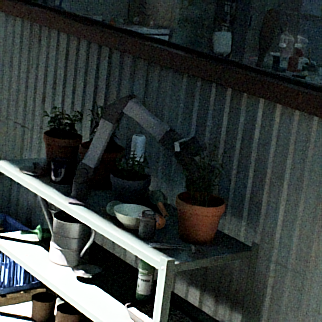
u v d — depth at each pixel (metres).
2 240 3.956
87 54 4.152
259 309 3.351
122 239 3.171
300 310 3.166
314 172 3.087
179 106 3.631
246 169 3.358
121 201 3.467
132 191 3.442
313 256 3.107
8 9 4.674
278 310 3.271
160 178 3.781
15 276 4.374
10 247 3.888
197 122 3.566
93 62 4.129
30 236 4.045
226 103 3.408
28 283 4.436
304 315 3.164
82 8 9.279
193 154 3.355
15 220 4.633
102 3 9.410
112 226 3.281
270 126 3.242
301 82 3.142
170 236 3.253
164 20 9.224
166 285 2.999
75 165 3.693
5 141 4.846
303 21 10.636
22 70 4.660
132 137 3.655
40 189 3.609
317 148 3.069
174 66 3.611
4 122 4.828
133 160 3.444
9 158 4.835
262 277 3.327
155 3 9.325
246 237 3.382
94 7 9.363
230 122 3.411
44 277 3.629
